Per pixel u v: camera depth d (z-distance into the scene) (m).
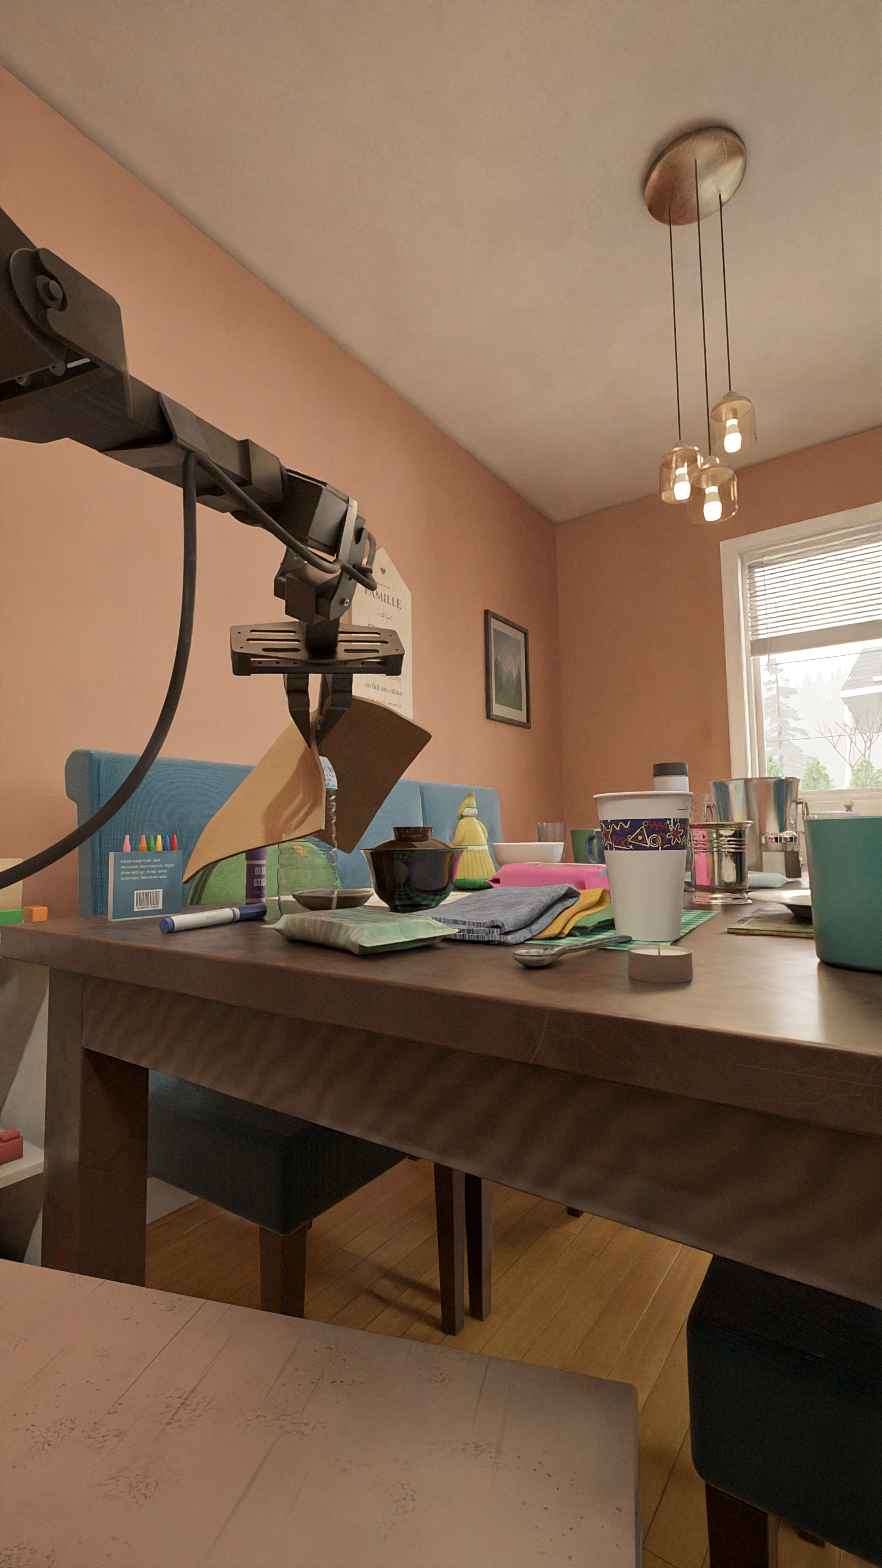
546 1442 0.250
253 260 1.865
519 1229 1.448
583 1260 1.339
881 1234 0.292
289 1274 0.845
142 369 1.612
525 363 2.288
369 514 2.271
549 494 3.171
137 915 0.765
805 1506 0.471
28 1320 0.318
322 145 1.558
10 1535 0.219
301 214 1.729
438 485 2.622
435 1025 0.392
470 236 1.800
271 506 0.431
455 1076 0.422
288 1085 0.507
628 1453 0.245
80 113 1.482
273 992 0.473
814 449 2.810
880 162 1.616
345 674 0.607
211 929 0.665
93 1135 0.686
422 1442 0.251
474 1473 0.238
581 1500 0.228
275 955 0.512
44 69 1.396
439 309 2.048
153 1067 0.608
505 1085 0.402
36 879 1.354
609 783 3.245
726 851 0.825
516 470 2.958
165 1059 0.598
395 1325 1.169
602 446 2.785
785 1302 0.528
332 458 2.137
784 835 1.204
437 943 0.558
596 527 3.357
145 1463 0.244
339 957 0.499
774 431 2.698
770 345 2.220
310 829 0.633
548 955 0.445
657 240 1.820
